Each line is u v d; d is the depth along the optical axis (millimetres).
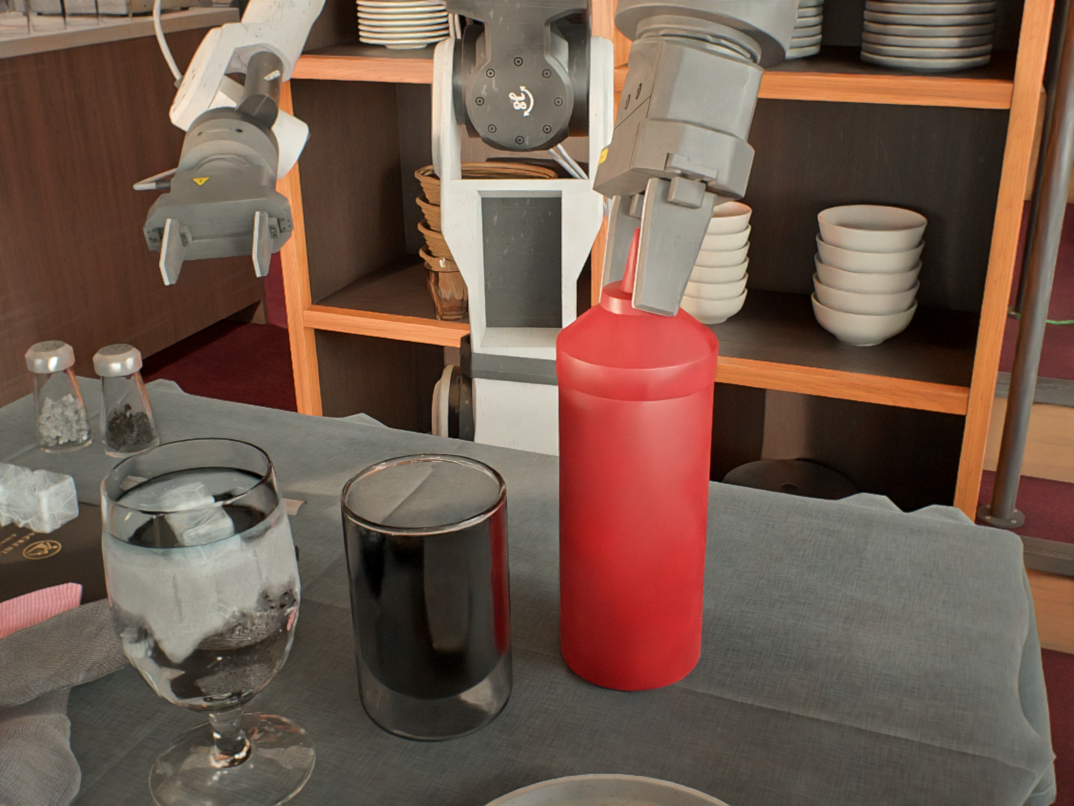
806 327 1797
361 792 537
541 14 1046
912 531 752
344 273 2025
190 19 2923
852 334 1686
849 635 646
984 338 1504
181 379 3032
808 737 567
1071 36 1609
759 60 579
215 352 3215
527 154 2051
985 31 1460
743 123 533
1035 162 3208
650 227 528
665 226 529
